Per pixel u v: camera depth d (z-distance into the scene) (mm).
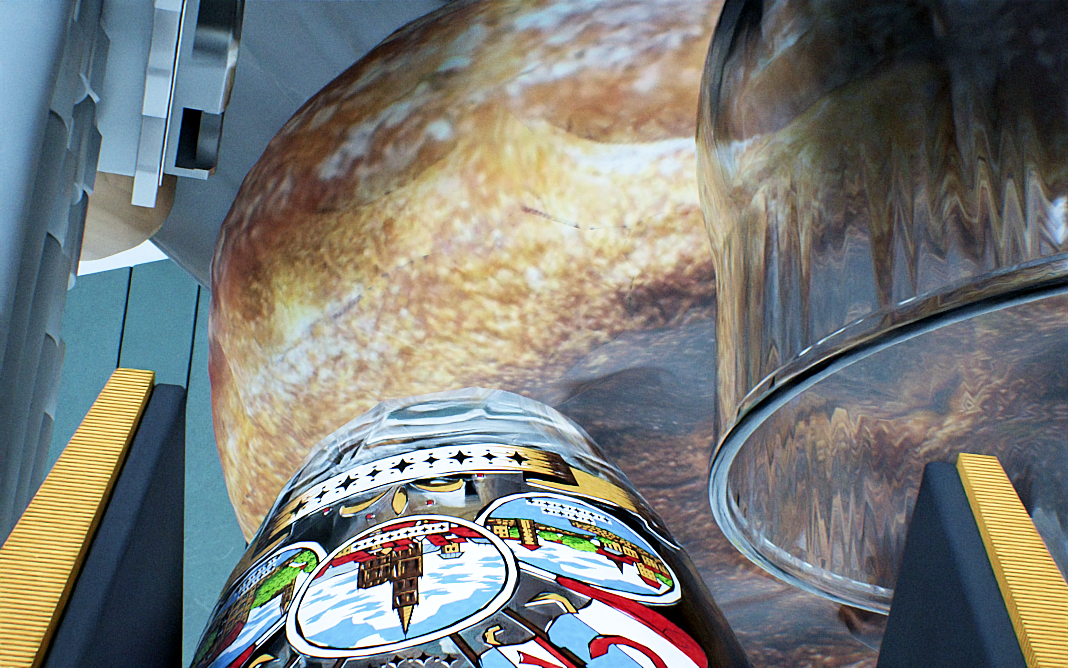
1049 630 94
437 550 112
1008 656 93
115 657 94
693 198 234
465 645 102
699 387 265
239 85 375
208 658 116
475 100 248
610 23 251
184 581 1821
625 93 240
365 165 253
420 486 121
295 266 256
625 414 284
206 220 425
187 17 208
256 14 353
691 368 259
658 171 235
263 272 261
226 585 128
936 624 104
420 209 245
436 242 243
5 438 139
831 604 323
